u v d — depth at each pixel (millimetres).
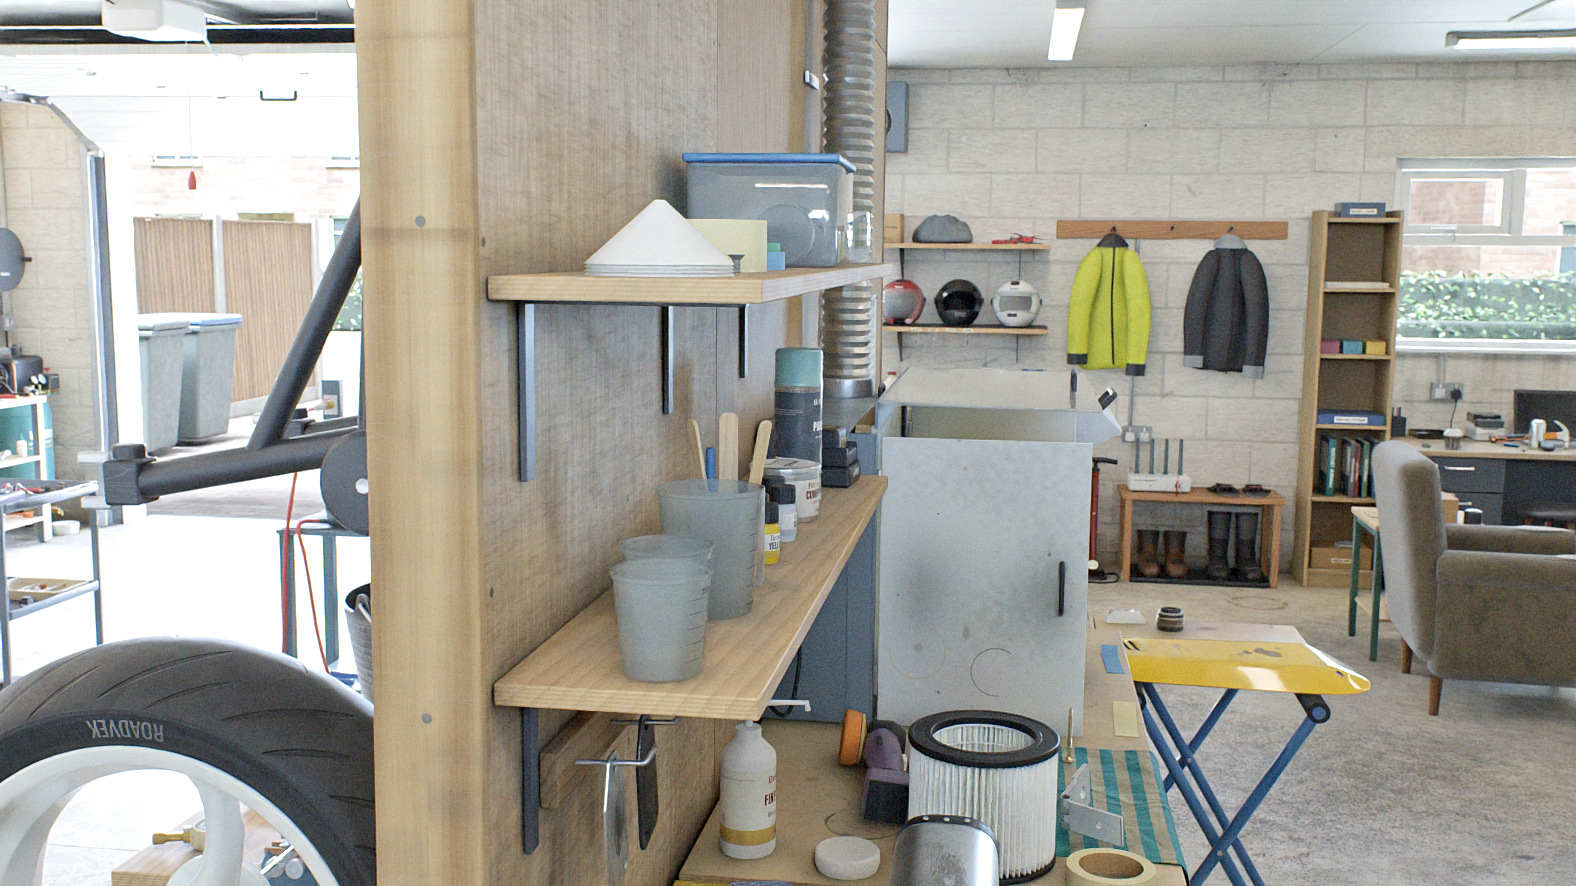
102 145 8241
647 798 1445
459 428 1113
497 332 1161
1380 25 6038
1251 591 7227
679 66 1744
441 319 1105
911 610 2315
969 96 7593
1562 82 7151
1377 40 6475
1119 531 7687
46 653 5966
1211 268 7374
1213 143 7433
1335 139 7340
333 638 4758
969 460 2271
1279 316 7488
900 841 1572
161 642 1472
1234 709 5379
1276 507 7241
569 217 1337
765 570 1584
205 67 6402
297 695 1434
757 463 1486
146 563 7616
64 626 6378
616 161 1486
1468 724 5248
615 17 1468
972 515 2281
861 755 2148
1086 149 7534
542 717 1304
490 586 1163
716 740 2089
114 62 6285
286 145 8065
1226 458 7616
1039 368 7708
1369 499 7228
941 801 1780
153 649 1457
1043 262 7639
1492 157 7281
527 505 1246
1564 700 5545
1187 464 7651
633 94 1543
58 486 4710
